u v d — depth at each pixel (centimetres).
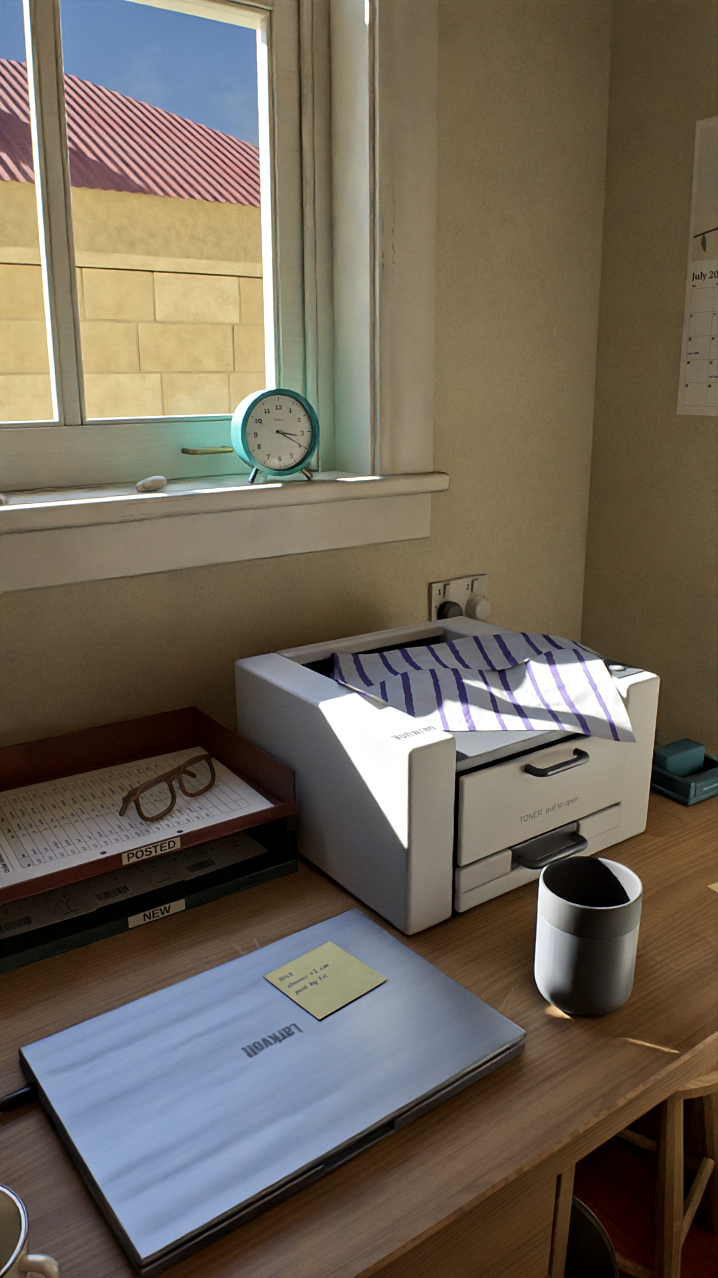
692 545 140.2
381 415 125.2
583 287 144.1
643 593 149.5
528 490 146.8
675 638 145.7
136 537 108.1
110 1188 56.1
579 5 131.0
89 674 109.9
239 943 85.6
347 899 93.0
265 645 123.8
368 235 119.2
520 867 92.5
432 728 85.2
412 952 80.5
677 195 131.8
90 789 101.2
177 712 113.3
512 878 91.7
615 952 72.5
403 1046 68.9
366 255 120.2
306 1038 69.8
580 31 132.2
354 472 130.8
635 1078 68.2
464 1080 66.8
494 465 141.2
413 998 74.4
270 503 115.5
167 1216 54.1
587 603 159.9
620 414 147.3
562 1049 71.4
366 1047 68.8
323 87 119.9
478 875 88.5
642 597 149.8
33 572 101.8
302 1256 53.9
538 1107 65.5
